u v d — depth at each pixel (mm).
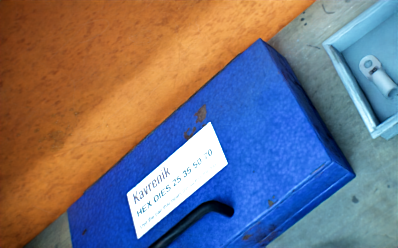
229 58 621
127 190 571
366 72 503
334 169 456
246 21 594
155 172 558
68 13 524
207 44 599
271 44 596
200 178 519
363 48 519
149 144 581
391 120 451
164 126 579
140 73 597
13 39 525
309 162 456
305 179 452
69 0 516
